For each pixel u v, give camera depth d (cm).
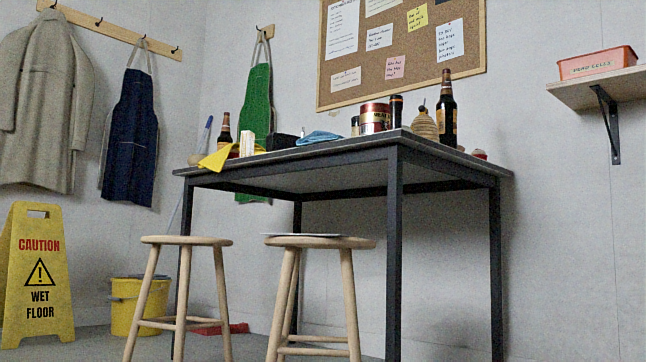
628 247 151.2
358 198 226.2
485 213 183.7
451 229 192.3
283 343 141.5
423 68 210.0
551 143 170.9
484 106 189.8
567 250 162.8
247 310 268.7
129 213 288.8
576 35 170.1
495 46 190.1
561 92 150.4
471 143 191.4
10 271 206.5
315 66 257.9
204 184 203.4
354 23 241.2
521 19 184.4
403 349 198.3
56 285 219.9
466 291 184.7
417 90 212.0
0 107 235.2
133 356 192.0
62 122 254.7
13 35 241.9
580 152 164.1
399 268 126.1
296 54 269.6
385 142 131.3
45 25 253.6
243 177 173.8
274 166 163.1
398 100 133.3
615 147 156.9
